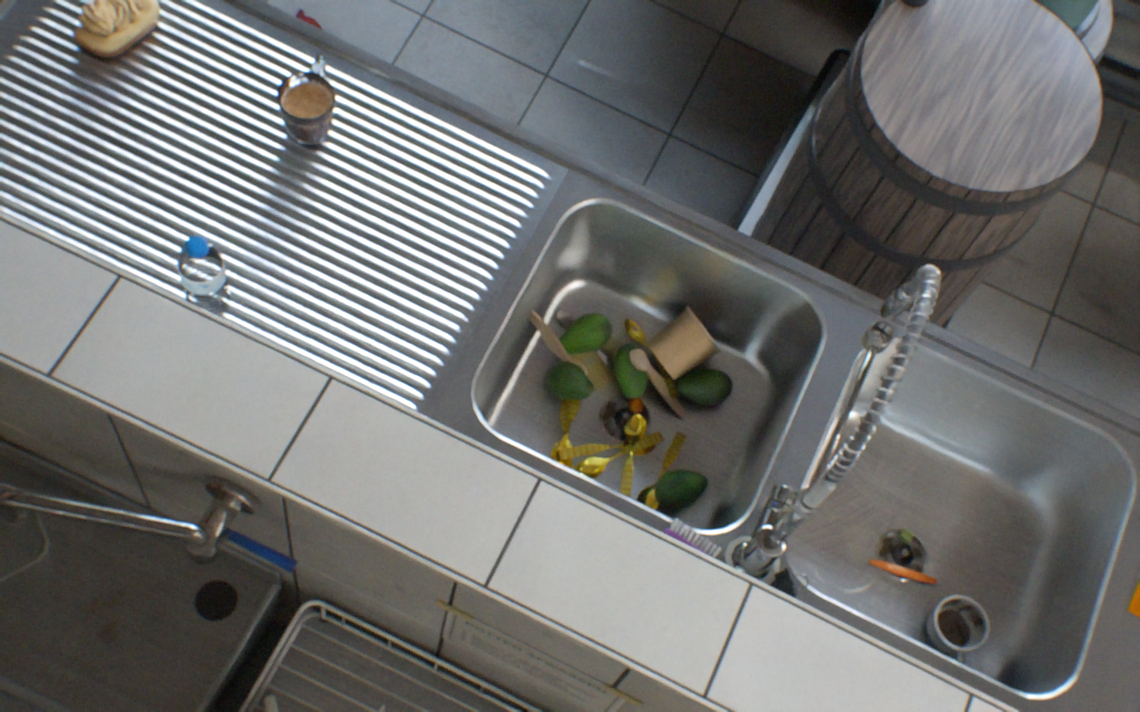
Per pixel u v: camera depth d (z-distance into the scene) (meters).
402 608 1.752
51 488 1.928
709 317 2.339
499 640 1.670
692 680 1.529
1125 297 3.264
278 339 2.018
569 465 2.263
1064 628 2.101
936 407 2.271
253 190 2.097
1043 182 2.117
